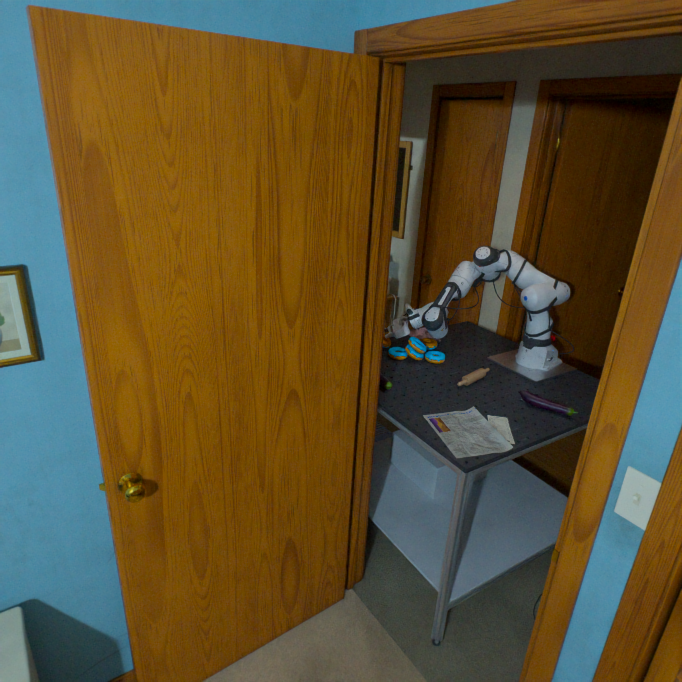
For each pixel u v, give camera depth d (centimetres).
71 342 130.8
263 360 150.6
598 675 115.3
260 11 128.9
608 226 301.3
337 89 135.1
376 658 194.6
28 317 121.8
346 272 157.9
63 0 106.6
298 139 133.4
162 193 117.9
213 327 137.3
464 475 168.4
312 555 194.8
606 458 104.0
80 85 101.8
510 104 262.0
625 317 95.7
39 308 124.0
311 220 144.1
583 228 289.0
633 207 308.2
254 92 122.5
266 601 188.1
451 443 178.3
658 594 100.2
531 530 229.3
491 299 297.1
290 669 189.1
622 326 96.5
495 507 242.3
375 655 195.7
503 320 290.7
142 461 138.3
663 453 96.0
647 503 99.7
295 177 136.6
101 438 129.3
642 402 97.5
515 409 202.6
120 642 172.8
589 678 119.5
